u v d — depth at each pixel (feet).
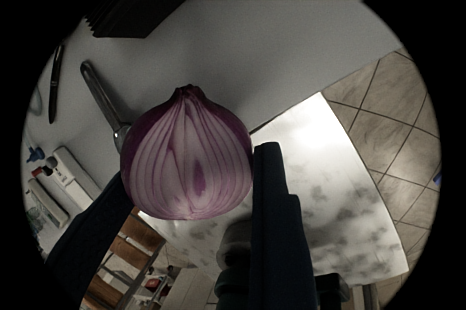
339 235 0.869
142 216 1.310
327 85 0.437
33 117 0.894
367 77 2.631
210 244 1.229
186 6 0.429
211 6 0.416
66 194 1.216
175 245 1.383
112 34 0.381
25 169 1.356
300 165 0.743
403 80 2.452
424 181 3.082
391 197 3.484
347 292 0.678
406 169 3.113
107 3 0.303
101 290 3.645
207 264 1.391
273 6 0.382
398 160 3.089
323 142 0.669
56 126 0.848
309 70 0.431
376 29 0.338
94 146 0.823
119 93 0.628
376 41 0.352
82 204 1.002
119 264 10.707
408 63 2.287
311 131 0.662
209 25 0.441
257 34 0.423
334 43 0.385
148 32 0.471
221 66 0.487
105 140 0.777
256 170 0.227
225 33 0.442
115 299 3.667
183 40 0.478
